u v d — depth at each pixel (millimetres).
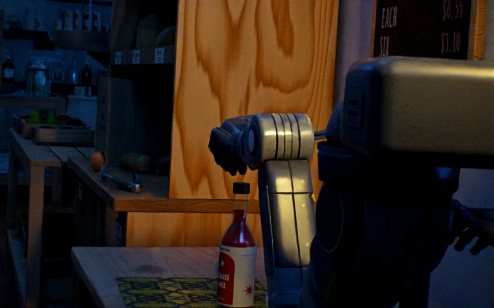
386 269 776
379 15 1789
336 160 761
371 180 742
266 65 1963
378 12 1793
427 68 638
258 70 1959
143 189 2061
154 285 1537
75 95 10794
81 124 3816
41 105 7792
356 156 748
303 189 1027
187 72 1913
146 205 1914
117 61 2650
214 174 1951
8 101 7708
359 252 755
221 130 1214
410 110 636
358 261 759
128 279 1571
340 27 2029
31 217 2803
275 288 996
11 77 10801
